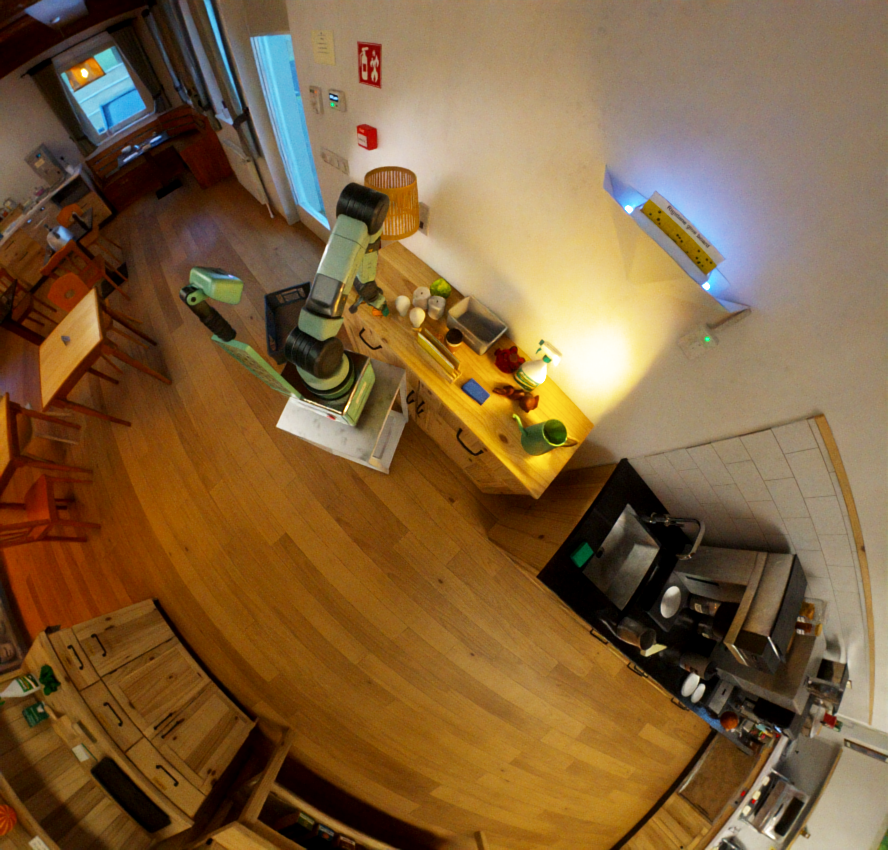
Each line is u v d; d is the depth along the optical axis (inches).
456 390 39.22
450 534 66.03
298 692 46.45
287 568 55.93
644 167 13.97
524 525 53.76
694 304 18.83
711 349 20.02
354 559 60.03
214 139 66.43
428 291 39.90
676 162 12.02
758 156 7.65
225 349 18.15
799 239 8.86
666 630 32.33
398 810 37.49
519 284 33.83
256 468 60.74
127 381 56.29
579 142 15.71
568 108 13.79
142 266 66.61
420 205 34.05
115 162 52.73
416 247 43.38
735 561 26.33
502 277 35.07
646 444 35.49
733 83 5.42
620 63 8.71
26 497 24.62
